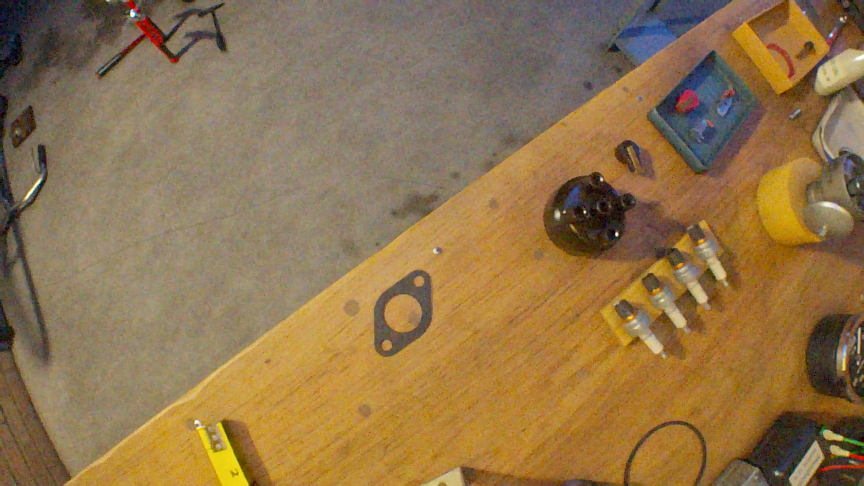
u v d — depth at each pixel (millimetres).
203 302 1126
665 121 353
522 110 1339
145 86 1266
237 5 1365
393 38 1368
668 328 313
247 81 1295
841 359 266
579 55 1412
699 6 1550
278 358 287
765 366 311
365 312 300
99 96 1245
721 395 303
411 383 291
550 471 282
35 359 1009
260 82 1297
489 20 1415
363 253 1199
